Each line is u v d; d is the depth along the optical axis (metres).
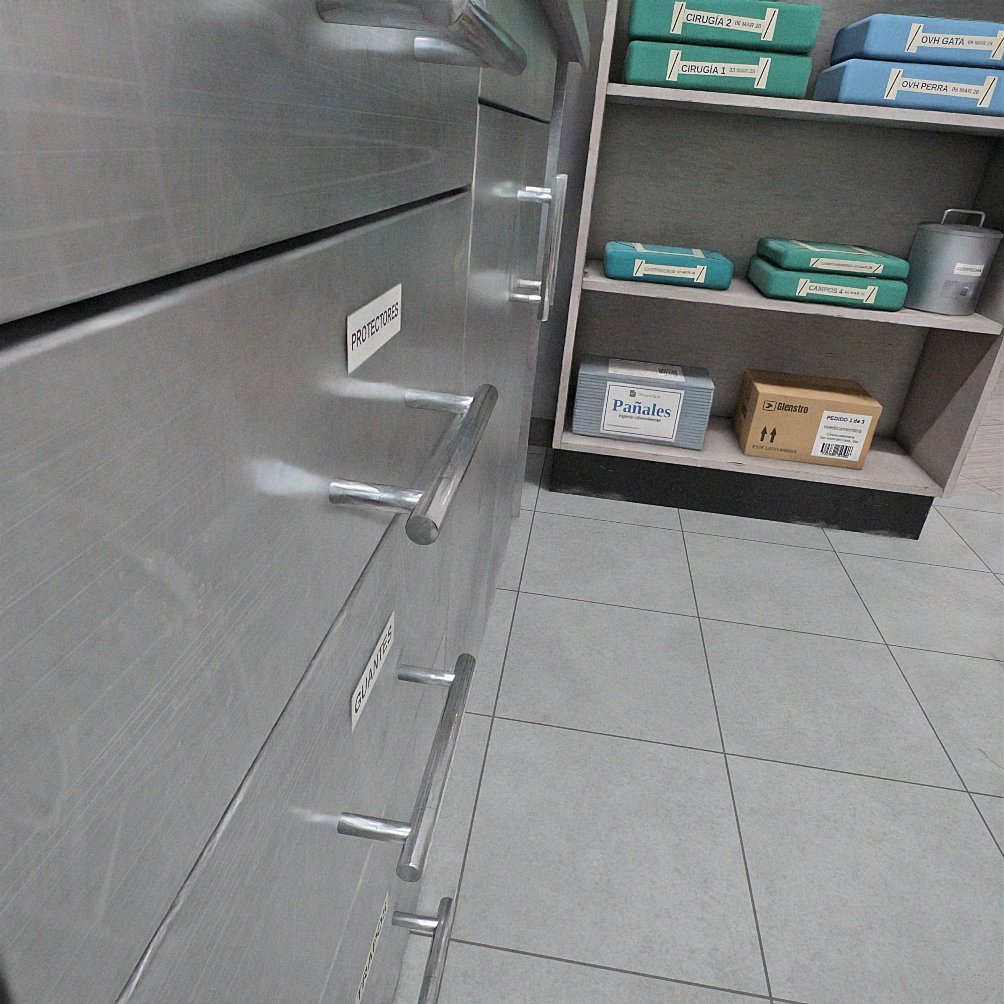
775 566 1.510
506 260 0.710
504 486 1.055
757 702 1.129
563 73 1.233
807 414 1.586
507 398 0.917
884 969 0.770
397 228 0.307
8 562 0.113
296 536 0.236
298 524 0.237
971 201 1.599
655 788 0.961
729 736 1.058
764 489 1.666
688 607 1.348
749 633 1.291
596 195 1.692
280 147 0.187
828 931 0.802
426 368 0.404
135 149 0.130
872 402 1.578
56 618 0.126
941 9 1.461
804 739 1.066
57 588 0.125
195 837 0.192
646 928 0.788
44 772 0.128
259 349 0.191
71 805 0.137
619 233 1.722
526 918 0.787
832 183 1.619
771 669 1.205
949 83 1.278
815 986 0.748
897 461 1.692
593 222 1.719
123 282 0.132
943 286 1.450
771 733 1.071
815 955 0.777
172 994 0.190
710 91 1.335
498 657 1.174
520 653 1.188
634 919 0.796
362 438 0.297
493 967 0.738
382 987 0.542
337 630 0.298
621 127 1.625
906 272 1.425
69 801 0.136
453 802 0.914
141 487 0.146
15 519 0.113
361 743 0.368
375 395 0.308
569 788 0.949
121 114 0.125
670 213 1.688
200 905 0.200
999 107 1.282
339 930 0.375
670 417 1.621
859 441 1.596
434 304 0.402
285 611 0.235
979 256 1.419
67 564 0.127
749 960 0.766
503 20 0.505
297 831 0.280
